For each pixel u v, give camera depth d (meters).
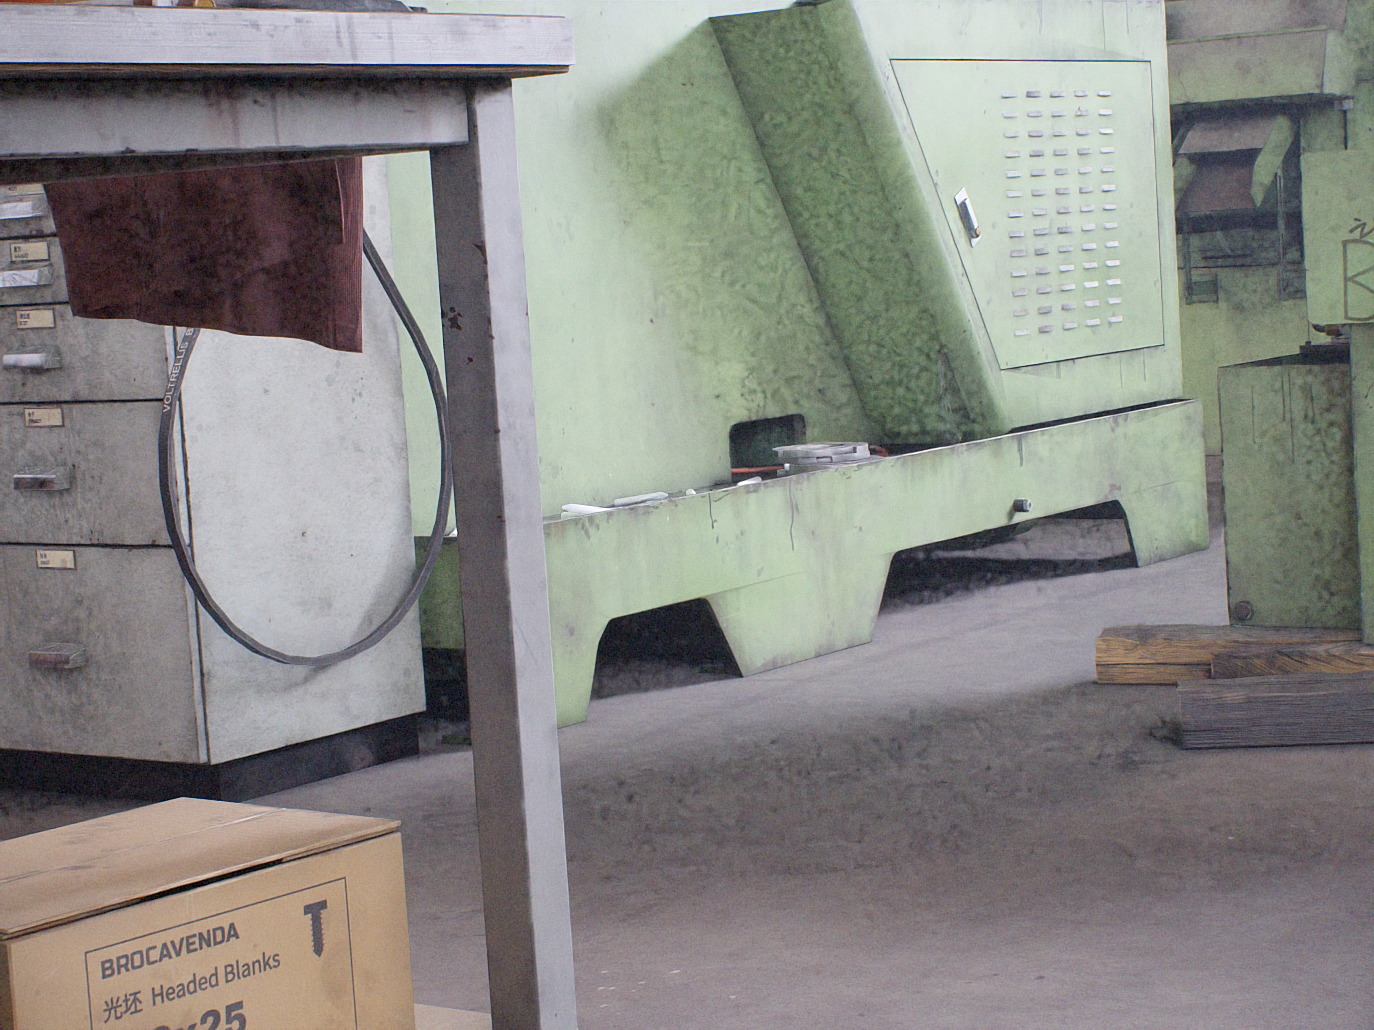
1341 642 4.214
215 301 2.151
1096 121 5.725
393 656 4.180
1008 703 4.344
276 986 1.768
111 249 2.154
